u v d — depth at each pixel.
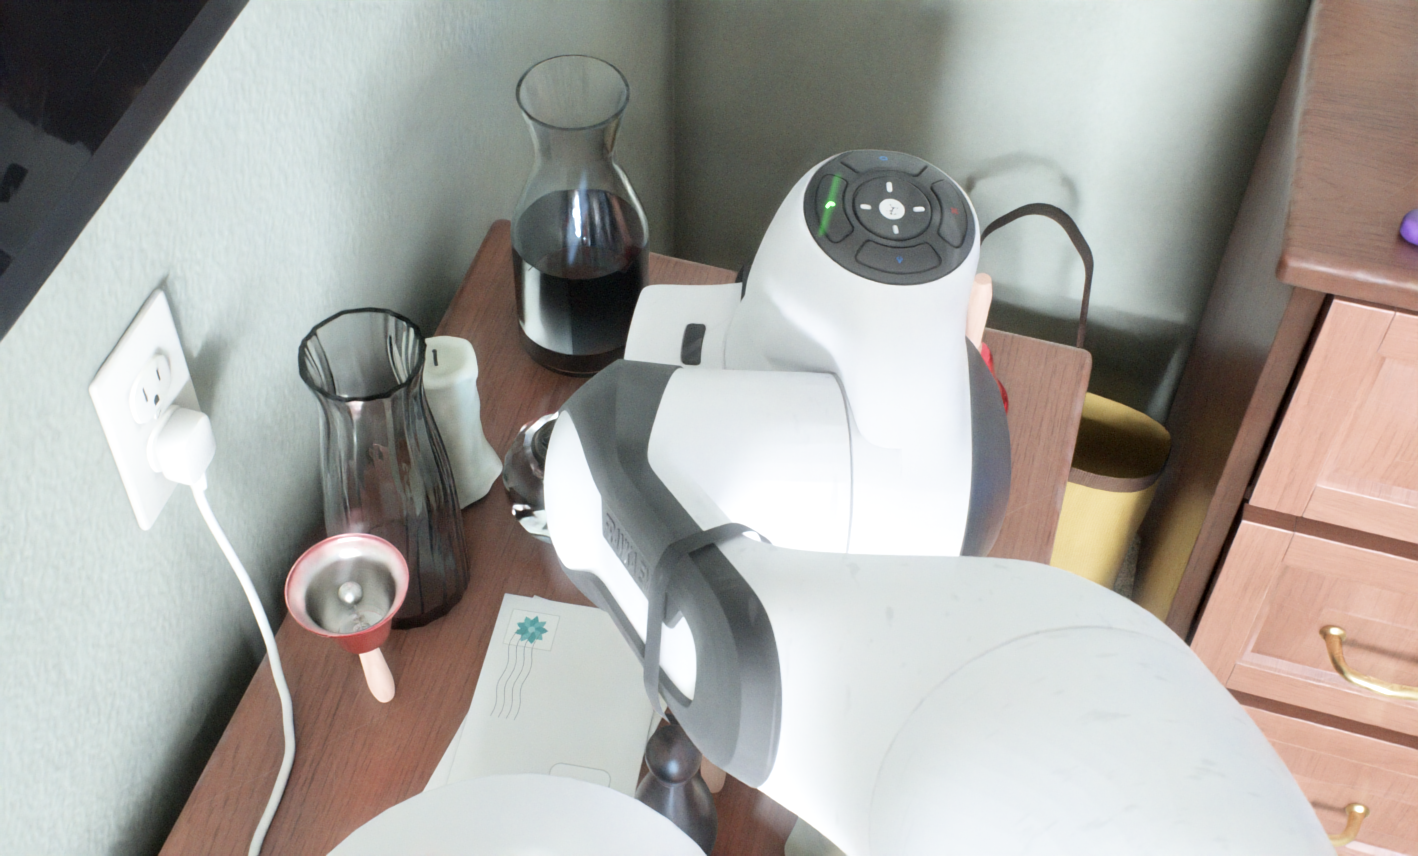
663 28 1.825
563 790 0.711
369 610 1.020
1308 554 1.429
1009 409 1.215
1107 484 1.794
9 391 0.810
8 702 0.872
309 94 1.041
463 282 1.279
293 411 1.123
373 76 1.126
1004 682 0.467
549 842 0.690
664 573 0.586
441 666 1.079
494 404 1.207
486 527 1.144
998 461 0.724
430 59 1.214
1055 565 1.897
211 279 0.974
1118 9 1.699
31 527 0.854
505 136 1.407
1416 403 1.284
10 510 0.833
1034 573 0.529
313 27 1.027
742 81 1.888
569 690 1.067
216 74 0.928
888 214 0.709
